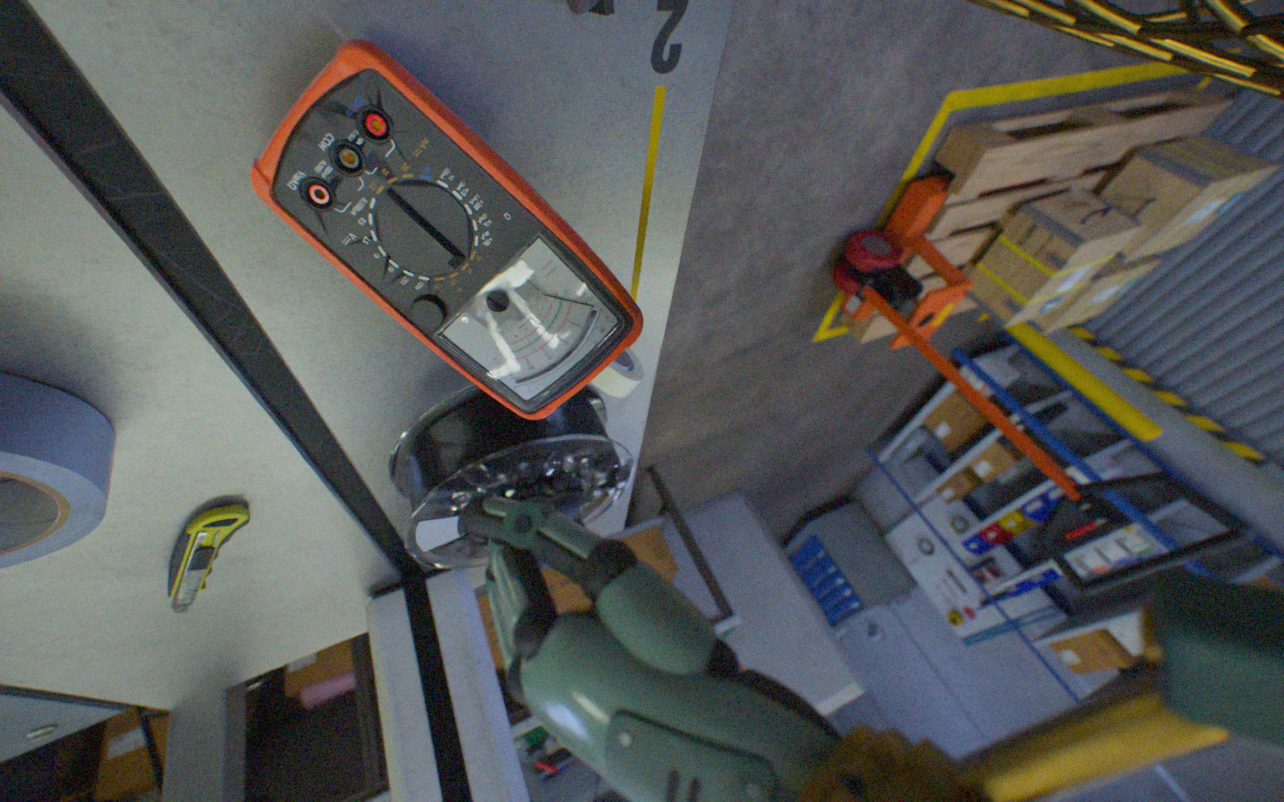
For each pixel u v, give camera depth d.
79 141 0.203
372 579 0.556
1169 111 1.804
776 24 1.091
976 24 1.323
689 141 0.307
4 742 0.492
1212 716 0.080
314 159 0.203
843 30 1.170
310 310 0.286
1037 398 3.209
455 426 0.387
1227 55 0.373
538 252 0.234
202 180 0.221
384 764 2.344
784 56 1.155
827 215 1.640
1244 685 0.077
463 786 0.481
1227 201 1.868
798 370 2.419
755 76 1.160
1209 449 2.590
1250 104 2.161
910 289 1.642
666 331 1.743
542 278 0.240
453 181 0.213
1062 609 3.409
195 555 0.381
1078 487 1.277
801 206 1.554
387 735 0.504
